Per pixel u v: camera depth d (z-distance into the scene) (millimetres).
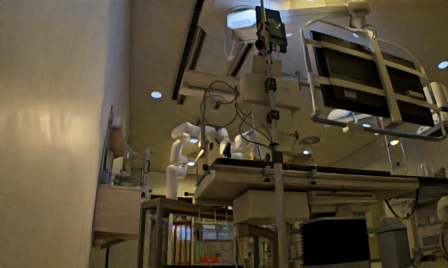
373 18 3386
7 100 698
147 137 6688
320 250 1891
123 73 3609
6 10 602
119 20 2550
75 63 1352
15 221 799
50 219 1178
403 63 2700
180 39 3816
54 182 1218
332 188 1977
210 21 3216
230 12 3075
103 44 1998
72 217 1608
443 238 2572
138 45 3896
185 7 3316
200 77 2002
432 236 3665
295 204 1918
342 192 2026
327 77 2275
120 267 3488
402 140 6007
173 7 3310
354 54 2444
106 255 3554
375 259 9266
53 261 1223
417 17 3289
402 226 4210
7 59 662
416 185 2108
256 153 2257
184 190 8994
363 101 2262
